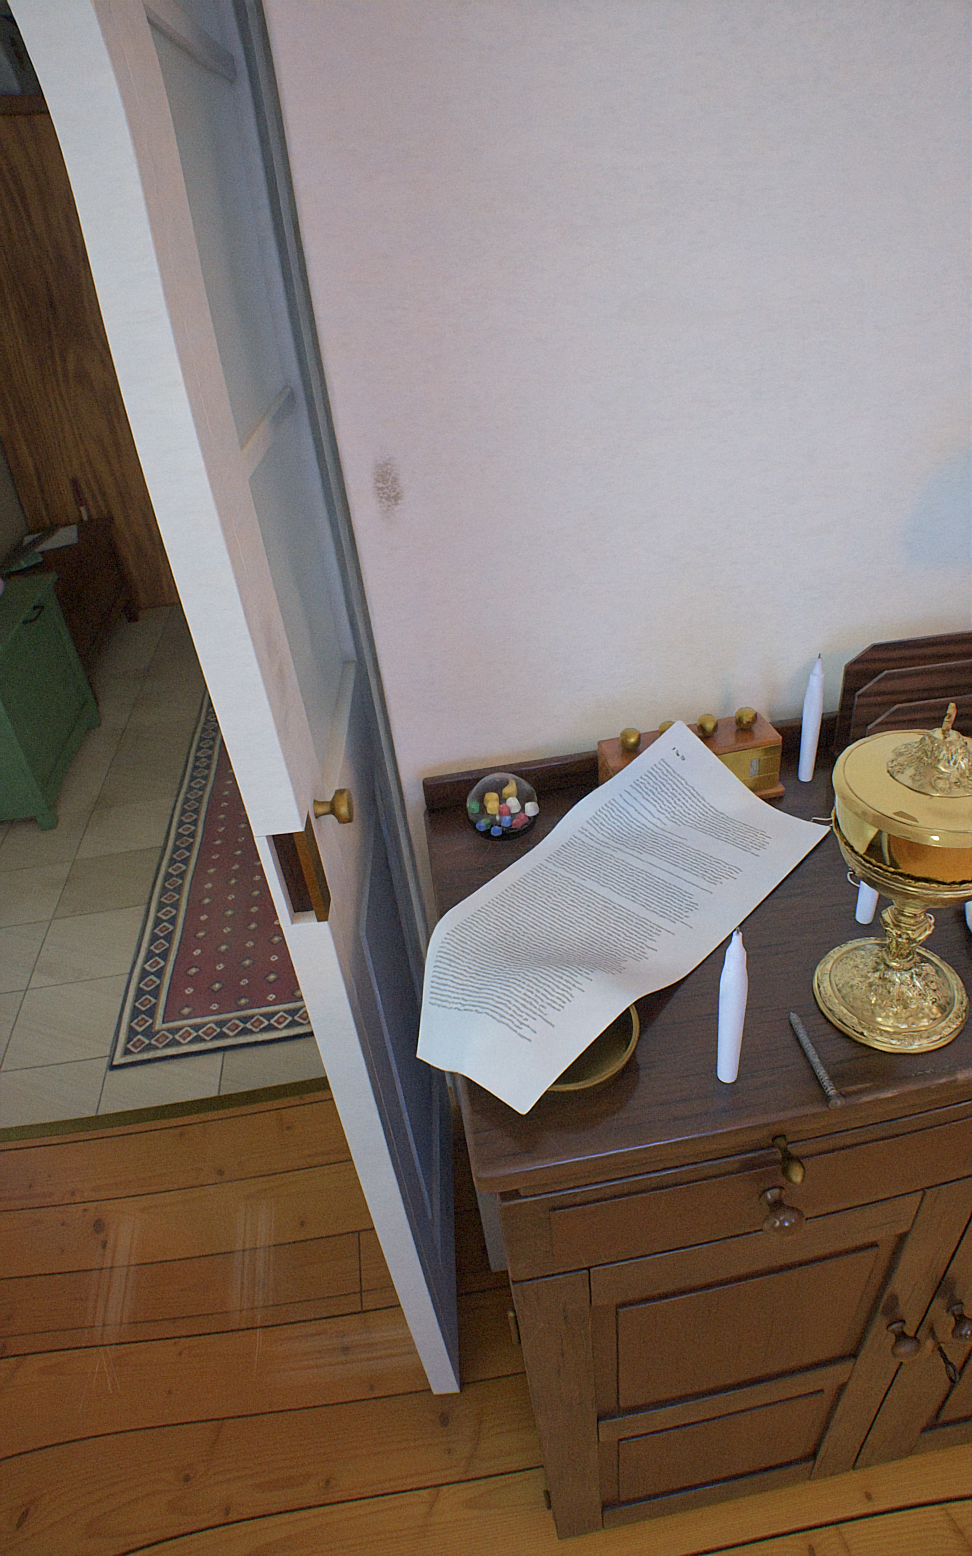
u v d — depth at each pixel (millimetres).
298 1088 1817
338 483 1086
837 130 662
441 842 864
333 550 1049
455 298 697
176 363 525
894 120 663
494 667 875
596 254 693
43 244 3247
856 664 871
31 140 3063
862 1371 906
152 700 3330
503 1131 597
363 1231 1553
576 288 705
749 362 756
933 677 854
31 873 2506
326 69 597
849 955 677
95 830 2656
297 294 1008
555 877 804
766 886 768
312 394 1012
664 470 796
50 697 2794
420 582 817
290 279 938
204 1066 1888
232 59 770
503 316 709
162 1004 2034
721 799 861
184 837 2564
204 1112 1789
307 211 648
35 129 3049
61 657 2933
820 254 714
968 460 831
